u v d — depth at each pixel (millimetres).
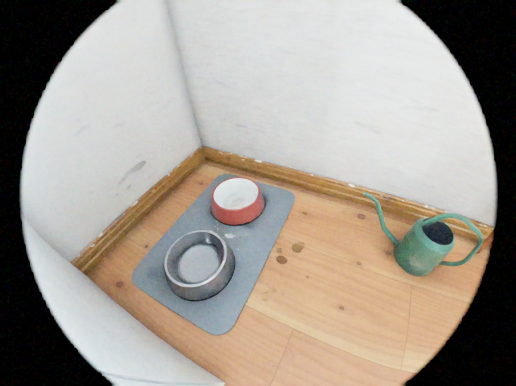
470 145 390
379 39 359
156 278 489
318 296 447
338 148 560
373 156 528
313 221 594
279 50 461
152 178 643
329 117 516
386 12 320
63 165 399
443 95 364
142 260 525
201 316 425
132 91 496
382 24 339
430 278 449
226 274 464
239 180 667
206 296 445
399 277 460
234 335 400
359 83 432
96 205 497
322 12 372
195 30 511
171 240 567
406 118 431
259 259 514
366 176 575
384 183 562
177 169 720
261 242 549
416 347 349
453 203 495
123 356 131
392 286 447
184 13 489
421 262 423
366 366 342
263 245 542
